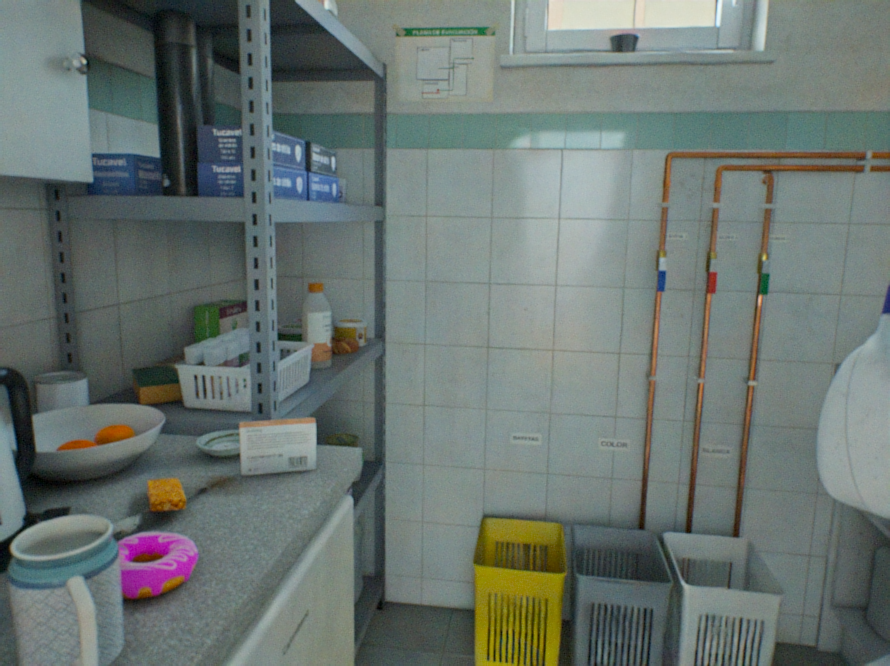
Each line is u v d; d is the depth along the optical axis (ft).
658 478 6.630
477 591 5.805
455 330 6.696
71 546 2.011
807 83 5.853
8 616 2.130
